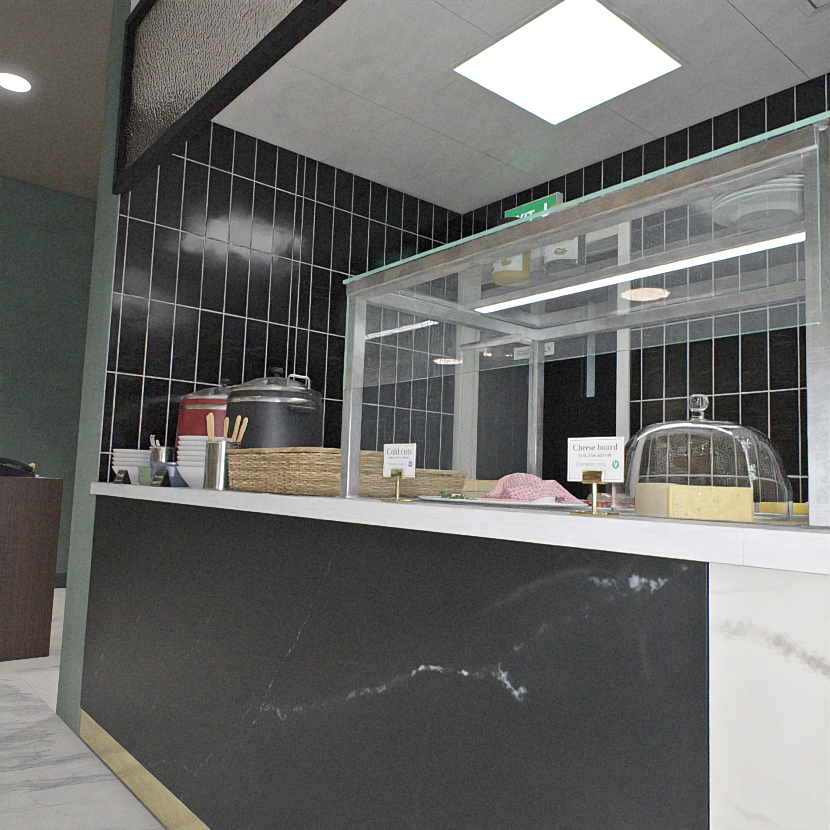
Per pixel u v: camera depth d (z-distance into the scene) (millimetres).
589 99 2698
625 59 2441
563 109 2776
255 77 1900
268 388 2263
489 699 1051
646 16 2224
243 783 1591
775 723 743
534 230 1161
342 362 3344
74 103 4489
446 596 1141
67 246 5919
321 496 1603
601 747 899
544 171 3332
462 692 1095
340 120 2931
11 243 5653
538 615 995
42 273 5787
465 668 1094
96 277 2864
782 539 734
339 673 1347
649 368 2923
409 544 1222
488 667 1058
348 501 1337
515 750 1005
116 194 2726
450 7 2215
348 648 1332
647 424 2908
